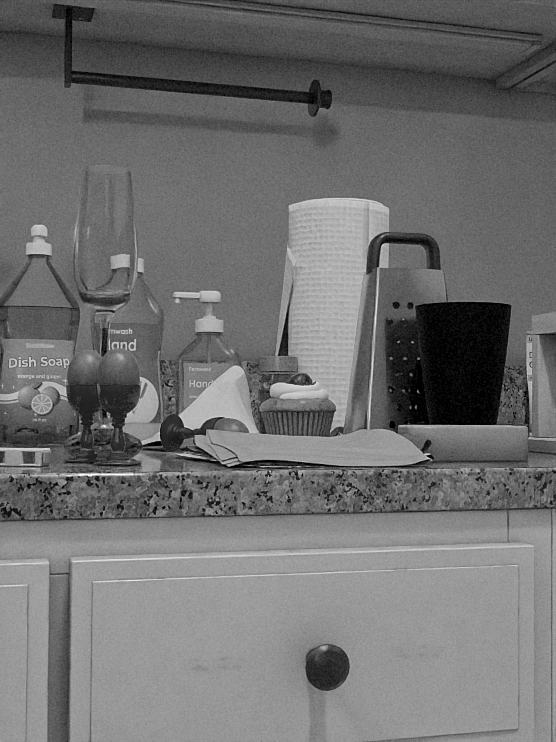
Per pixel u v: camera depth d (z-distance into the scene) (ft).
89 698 2.322
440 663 2.544
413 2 4.062
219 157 4.658
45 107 4.459
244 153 4.689
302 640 2.453
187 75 4.628
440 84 4.955
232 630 2.408
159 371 3.995
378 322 3.445
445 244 4.942
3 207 4.403
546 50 4.572
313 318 3.898
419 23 4.254
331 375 3.866
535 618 2.693
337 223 3.878
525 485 2.676
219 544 2.476
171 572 2.378
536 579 2.696
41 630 2.298
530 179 5.070
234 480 2.472
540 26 4.311
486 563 2.588
